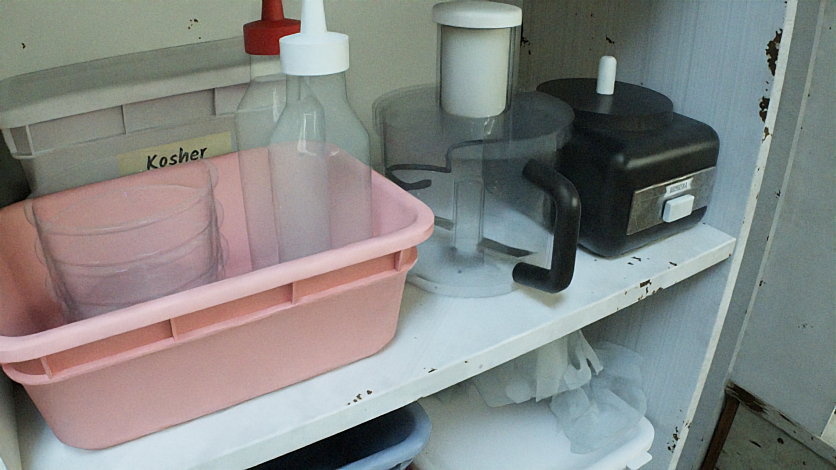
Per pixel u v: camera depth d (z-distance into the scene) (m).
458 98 0.461
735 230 0.581
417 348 0.432
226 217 0.483
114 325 0.284
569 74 0.717
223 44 0.542
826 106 1.260
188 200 0.462
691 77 0.580
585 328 0.805
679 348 0.677
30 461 0.321
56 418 0.305
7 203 0.517
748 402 1.624
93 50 0.511
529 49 0.762
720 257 0.577
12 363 0.282
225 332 0.336
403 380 0.403
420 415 0.491
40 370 0.282
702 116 0.581
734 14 0.521
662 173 0.514
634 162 0.492
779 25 0.487
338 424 0.382
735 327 1.593
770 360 1.543
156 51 0.515
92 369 0.293
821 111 1.274
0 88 0.427
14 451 0.313
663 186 0.518
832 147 1.273
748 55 0.521
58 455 0.328
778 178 1.388
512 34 0.761
